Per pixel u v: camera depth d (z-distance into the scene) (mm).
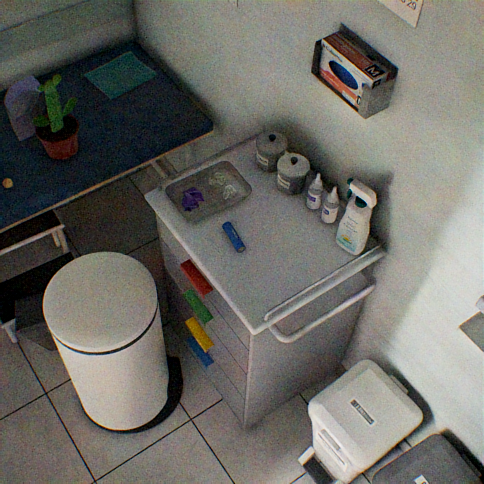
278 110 2078
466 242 1609
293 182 1926
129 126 2433
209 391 2571
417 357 2064
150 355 2123
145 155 2364
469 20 1291
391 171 1731
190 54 2429
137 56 2671
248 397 2119
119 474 2373
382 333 2183
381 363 2290
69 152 2306
